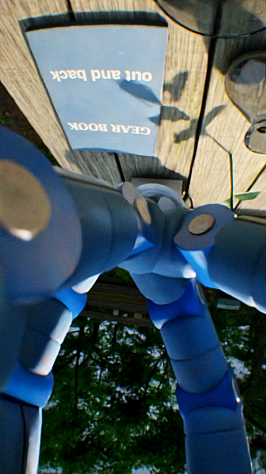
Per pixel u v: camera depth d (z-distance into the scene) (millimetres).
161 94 238
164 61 195
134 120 286
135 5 150
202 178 426
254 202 484
